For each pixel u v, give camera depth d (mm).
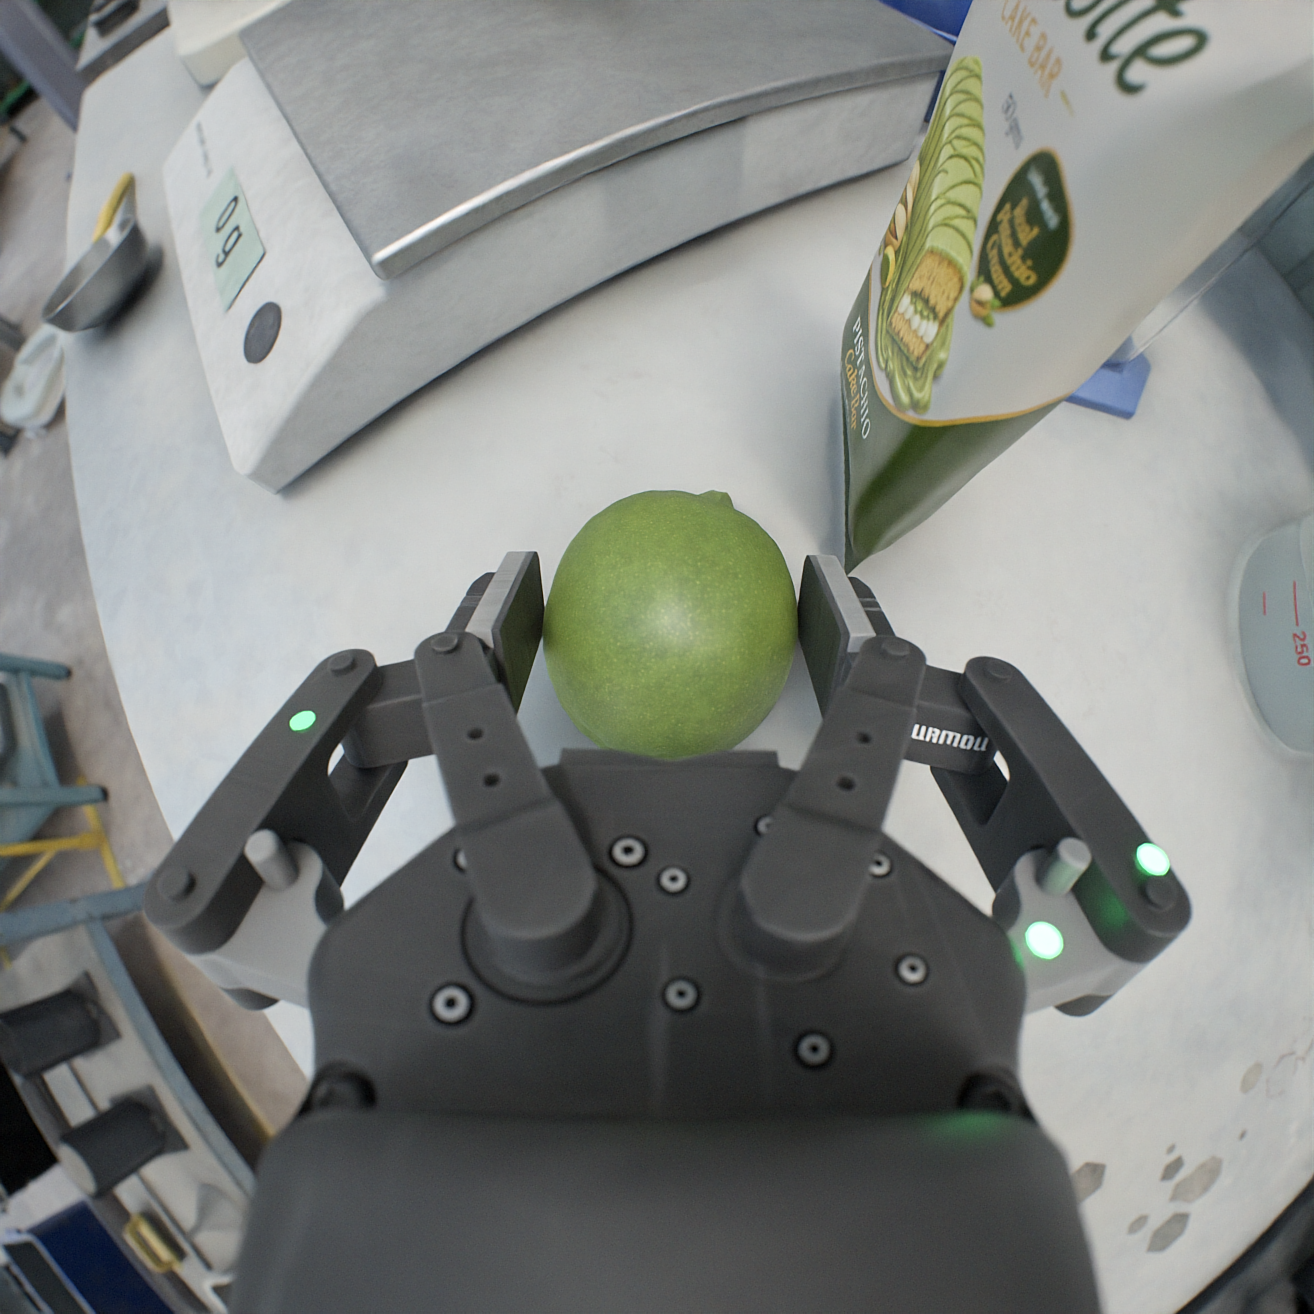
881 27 140
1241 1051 153
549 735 177
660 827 72
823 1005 53
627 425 192
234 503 191
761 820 72
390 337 155
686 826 72
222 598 185
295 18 154
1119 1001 161
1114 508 187
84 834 943
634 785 78
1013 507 187
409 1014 50
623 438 191
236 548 188
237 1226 645
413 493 189
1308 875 164
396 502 189
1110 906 60
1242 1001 157
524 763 72
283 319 149
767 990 54
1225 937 162
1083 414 192
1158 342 199
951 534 185
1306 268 201
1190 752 173
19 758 858
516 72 135
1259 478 189
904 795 174
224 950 58
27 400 1035
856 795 69
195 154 177
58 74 748
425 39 142
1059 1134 153
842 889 55
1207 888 166
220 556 188
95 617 1077
